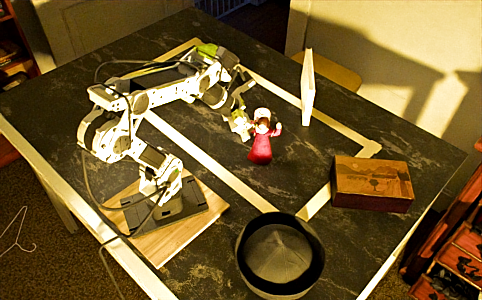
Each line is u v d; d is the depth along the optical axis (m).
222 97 0.981
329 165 1.200
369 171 1.094
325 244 1.023
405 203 1.056
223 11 3.299
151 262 0.970
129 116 0.727
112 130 0.725
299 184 1.149
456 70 1.657
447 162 1.218
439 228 1.581
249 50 1.590
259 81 1.460
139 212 1.048
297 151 1.235
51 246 1.942
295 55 2.019
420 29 1.665
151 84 0.782
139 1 2.404
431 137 1.288
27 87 1.407
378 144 1.262
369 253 1.010
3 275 1.840
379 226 1.063
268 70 1.505
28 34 2.184
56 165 1.176
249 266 0.932
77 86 1.417
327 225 1.061
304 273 0.918
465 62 1.614
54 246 1.942
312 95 1.217
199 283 0.947
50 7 2.029
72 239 1.969
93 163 1.184
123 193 1.100
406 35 1.721
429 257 1.716
